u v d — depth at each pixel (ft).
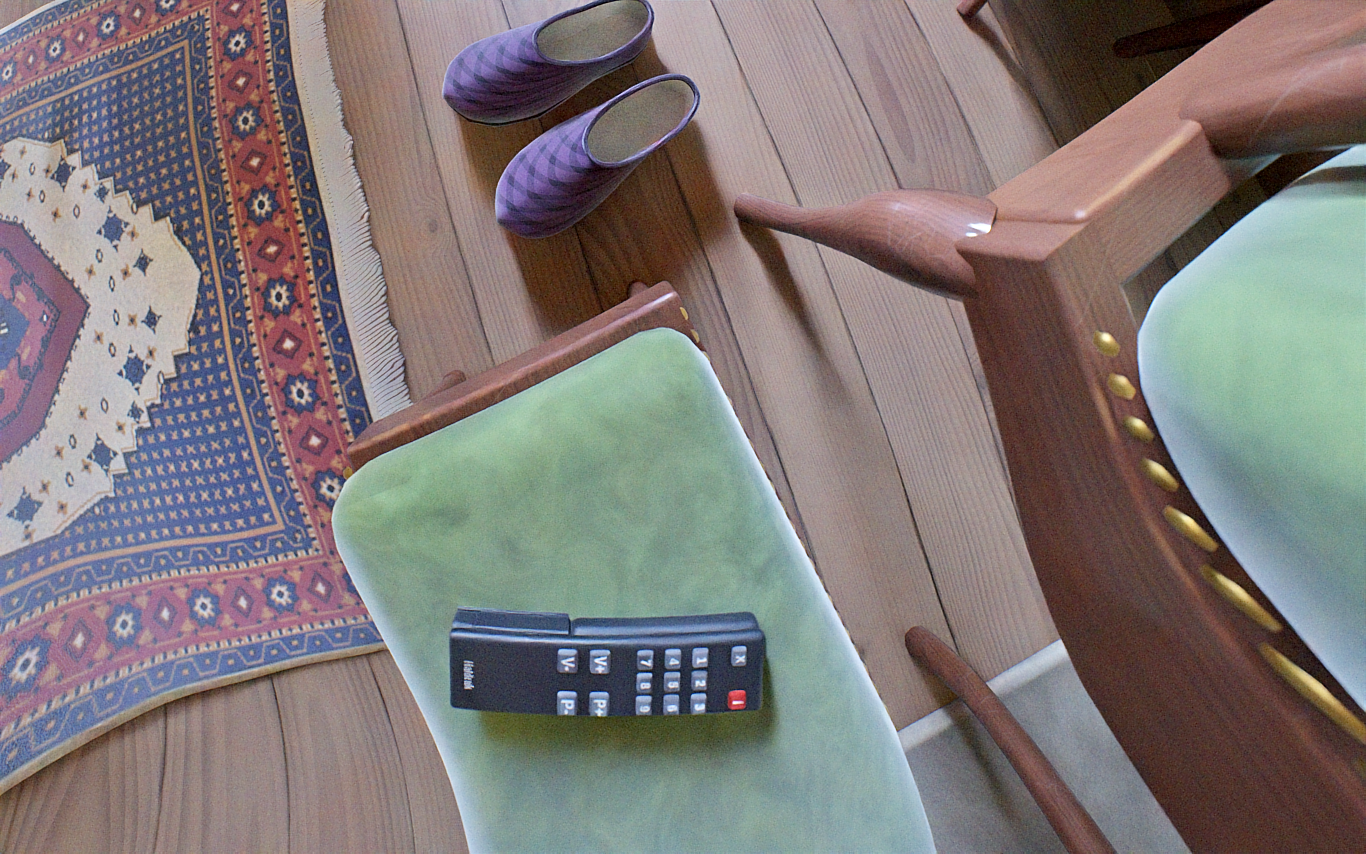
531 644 0.589
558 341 1.052
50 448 1.321
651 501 0.707
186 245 1.537
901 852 0.549
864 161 1.623
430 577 0.670
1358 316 0.279
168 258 1.524
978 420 1.377
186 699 1.139
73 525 1.253
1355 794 0.331
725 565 0.674
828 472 1.356
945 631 1.182
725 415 0.783
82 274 1.499
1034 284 0.479
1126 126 0.615
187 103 1.676
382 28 1.769
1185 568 0.361
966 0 1.729
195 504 1.297
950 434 1.370
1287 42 0.552
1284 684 0.340
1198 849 0.482
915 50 1.732
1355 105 0.345
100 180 1.596
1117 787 1.054
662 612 0.653
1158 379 0.369
